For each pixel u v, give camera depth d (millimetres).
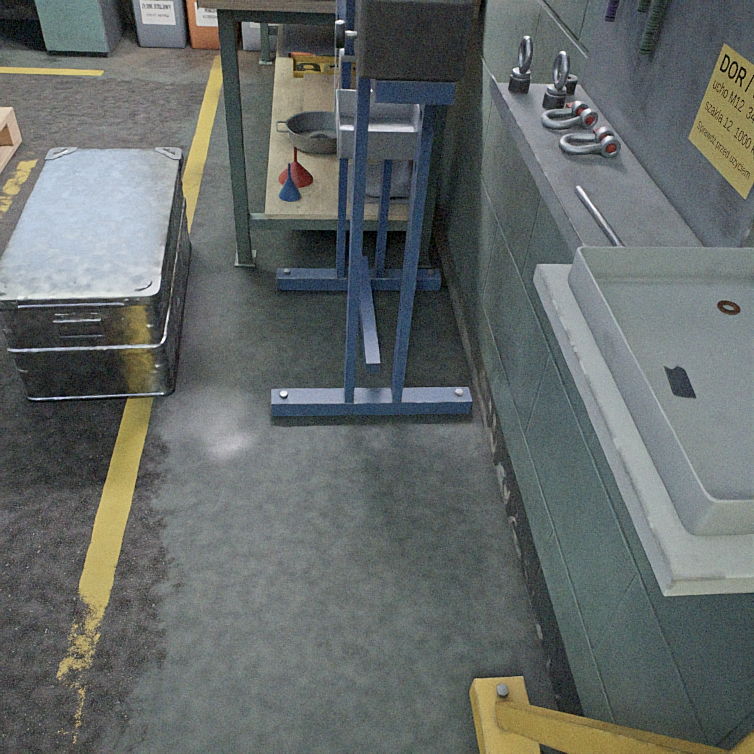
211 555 1581
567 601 1316
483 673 1418
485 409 1907
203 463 1774
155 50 3906
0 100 3303
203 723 1317
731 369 602
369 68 1148
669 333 634
